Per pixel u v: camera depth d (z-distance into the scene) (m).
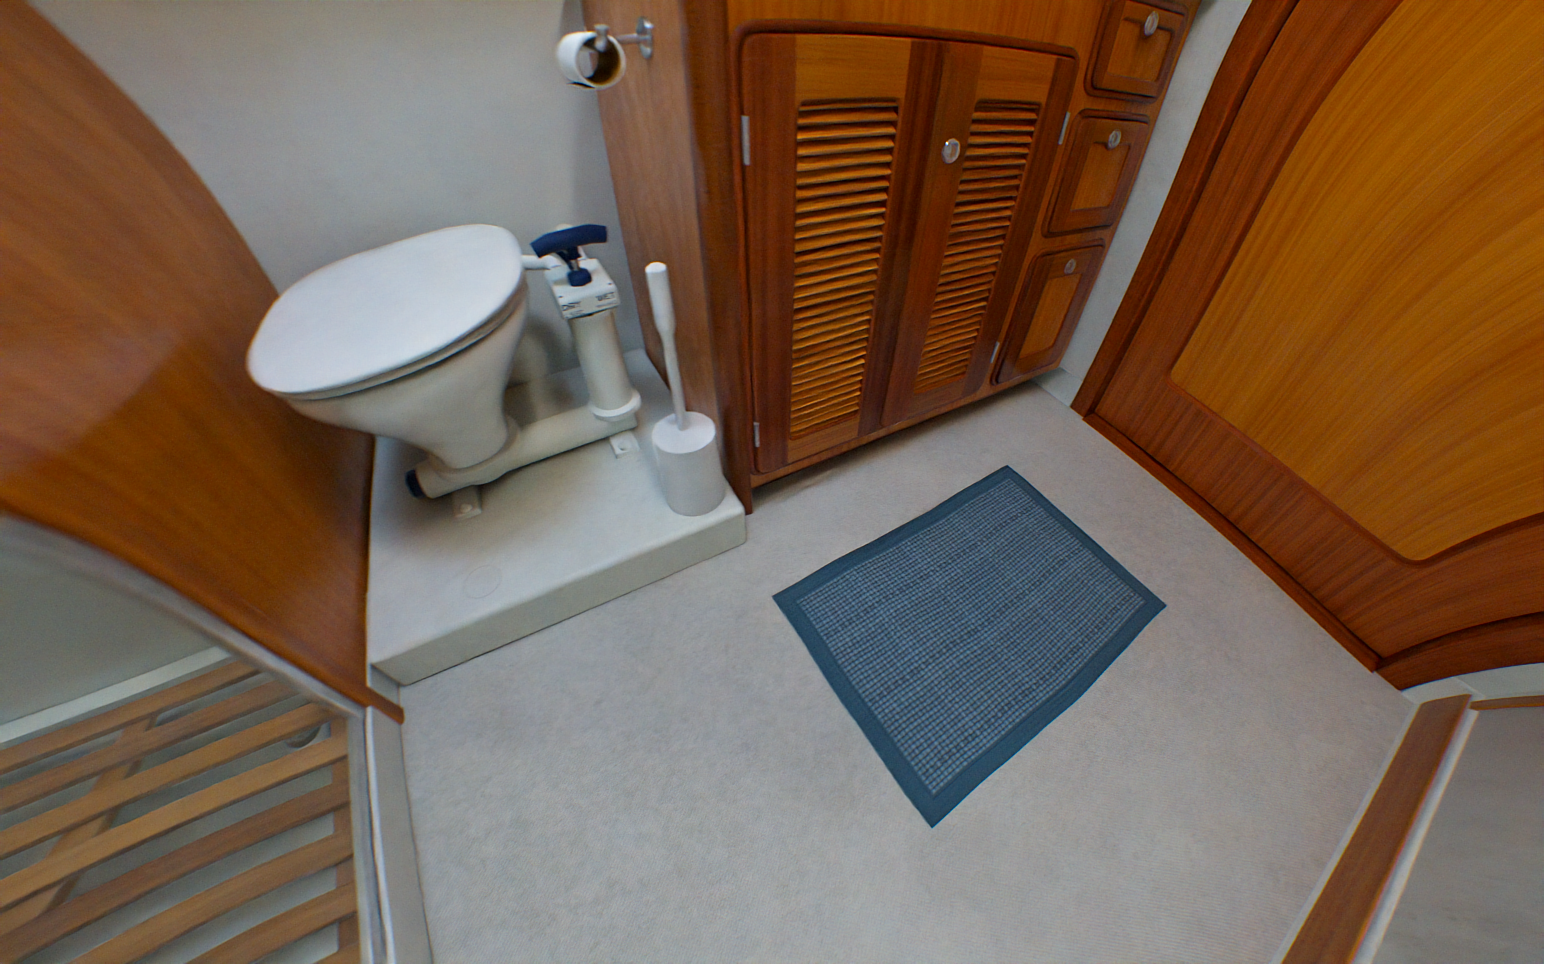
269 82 0.524
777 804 0.602
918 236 0.653
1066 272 0.878
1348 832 0.526
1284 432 0.759
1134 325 0.936
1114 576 0.823
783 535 0.889
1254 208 0.666
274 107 0.542
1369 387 0.613
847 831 0.581
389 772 0.565
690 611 0.787
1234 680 0.688
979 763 0.628
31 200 0.350
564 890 0.528
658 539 0.763
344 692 0.547
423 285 0.534
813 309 0.669
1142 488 0.971
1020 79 0.551
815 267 0.621
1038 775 0.617
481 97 0.669
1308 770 0.584
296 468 0.617
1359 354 0.612
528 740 0.647
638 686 0.704
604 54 0.438
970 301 0.823
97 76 0.457
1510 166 0.461
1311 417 0.707
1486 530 0.548
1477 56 0.459
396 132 0.641
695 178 0.505
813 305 0.670
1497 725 0.532
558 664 0.723
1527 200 0.460
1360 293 0.585
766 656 0.738
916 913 0.517
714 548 0.837
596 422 0.856
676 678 0.714
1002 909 0.514
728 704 0.689
